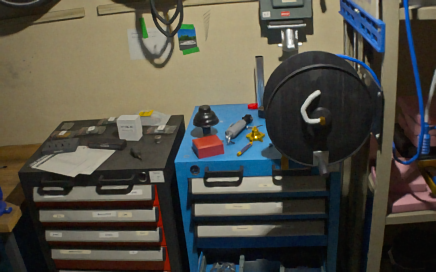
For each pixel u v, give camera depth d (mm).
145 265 2091
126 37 2223
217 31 2188
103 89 2344
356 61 1580
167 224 1978
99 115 2406
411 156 1877
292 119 1466
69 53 2271
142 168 1873
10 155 2497
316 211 1823
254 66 2251
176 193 2081
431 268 2095
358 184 1876
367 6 1439
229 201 1876
